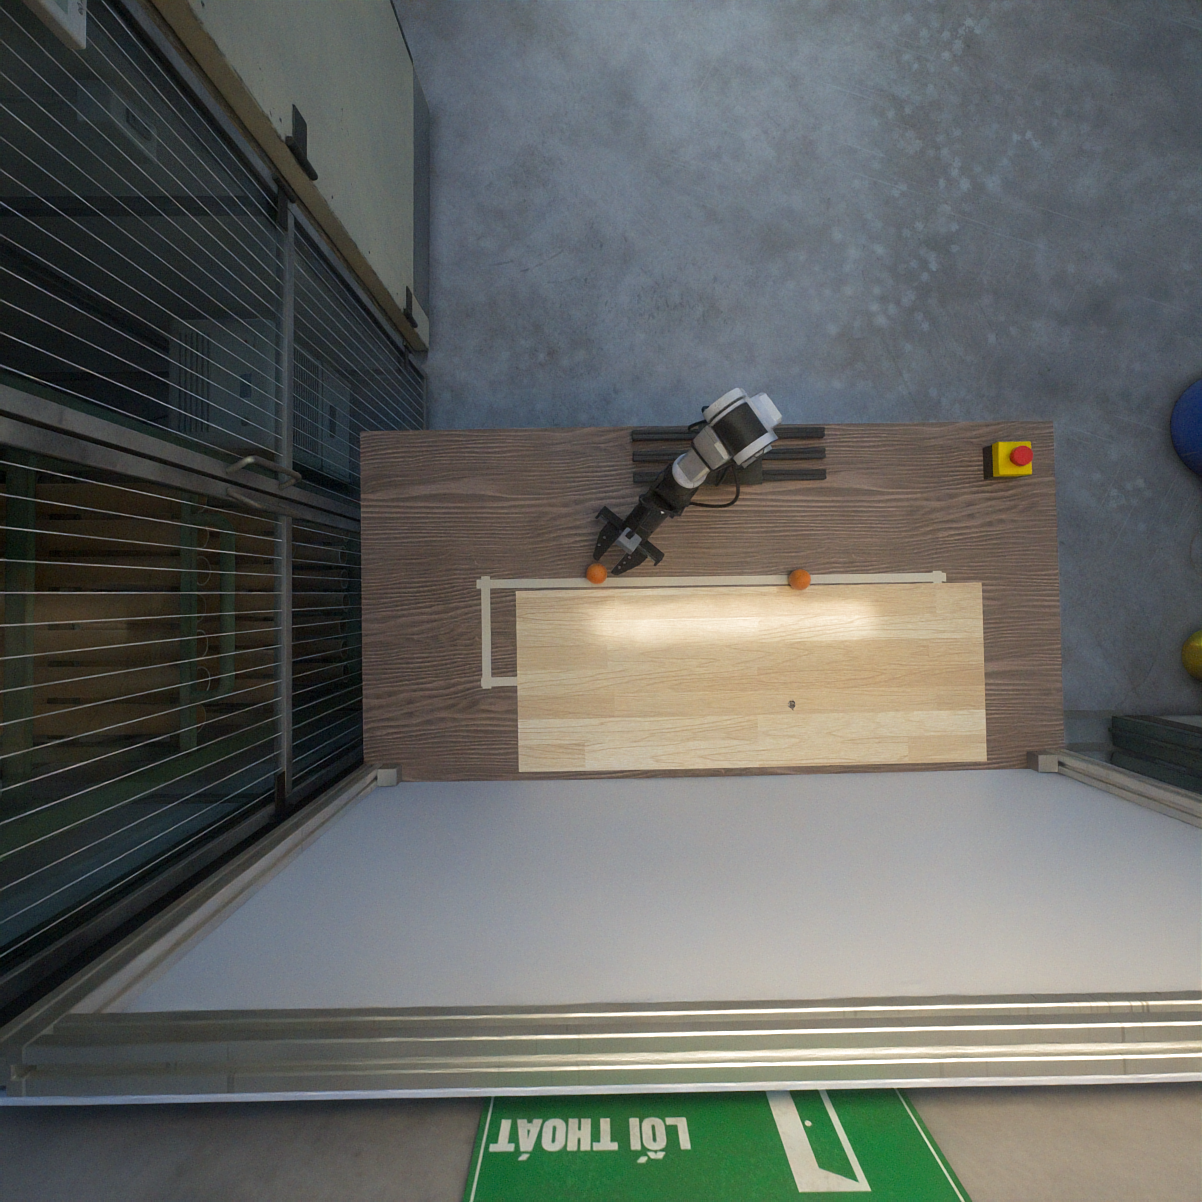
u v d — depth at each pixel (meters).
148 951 0.620
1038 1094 0.536
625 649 1.311
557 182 2.160
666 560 1.317
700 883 0.826
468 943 0.692
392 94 1.757
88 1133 0.506
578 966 0.646
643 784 1.262
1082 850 0.900
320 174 1.289
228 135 0.982
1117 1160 0.472
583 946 0.683
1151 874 0.823
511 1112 0.519
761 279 2.153
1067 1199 0.443
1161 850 0.896
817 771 1.306
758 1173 0.462
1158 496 2.136
